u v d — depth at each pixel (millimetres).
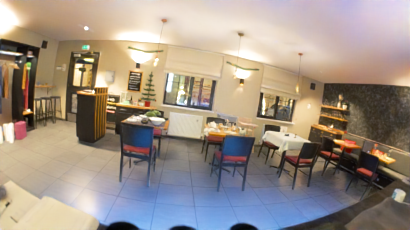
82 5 1667
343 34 1547
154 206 1635
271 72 4511
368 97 3079
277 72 4541
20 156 1409
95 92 2771
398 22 669
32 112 2433
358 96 3446
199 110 4295
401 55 1103
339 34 1597
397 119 2093
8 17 1039
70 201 1219
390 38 992
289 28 1984
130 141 1912
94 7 1808
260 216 1686
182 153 3456
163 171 2518
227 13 1980
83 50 3633
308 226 458
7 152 1262
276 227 1478
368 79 2766
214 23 2391
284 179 2752
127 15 2233
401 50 1013
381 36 1087
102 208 1337
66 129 3205
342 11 1117
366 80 2902
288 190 2343
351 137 3456
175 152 3442
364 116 3192
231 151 2174
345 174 2994
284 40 2473
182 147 3833
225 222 1553
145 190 1900
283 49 2931
